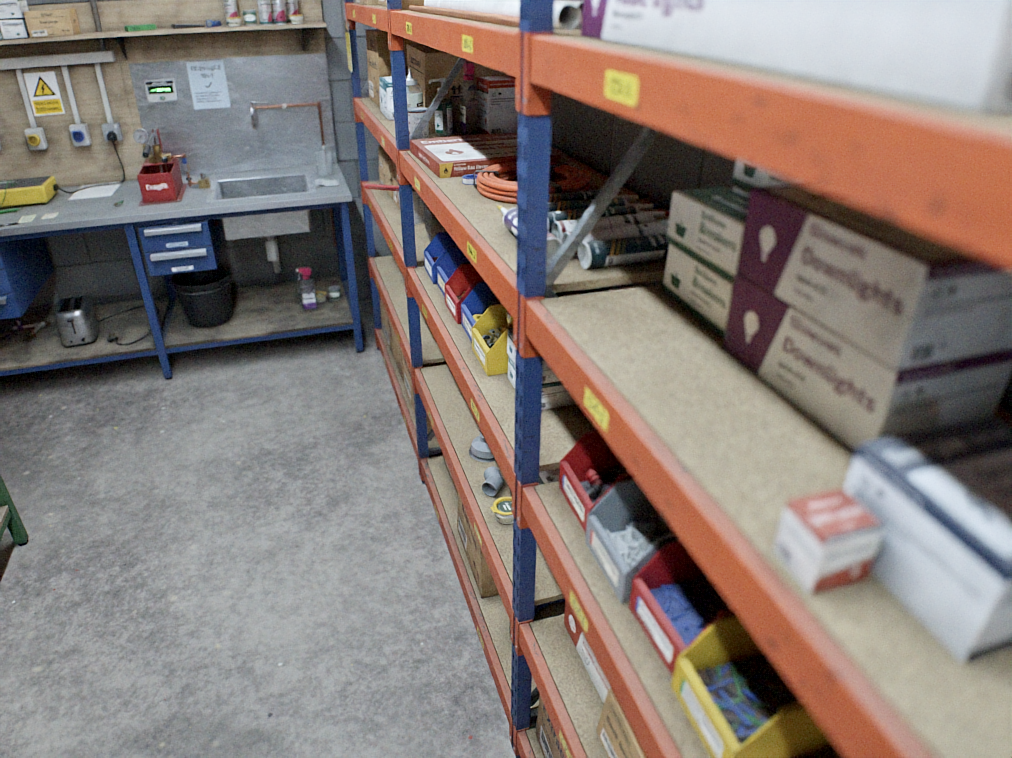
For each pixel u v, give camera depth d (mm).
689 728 923
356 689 2039
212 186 3590
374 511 2736
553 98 2216
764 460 786
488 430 1580
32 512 2705
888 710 509
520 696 1716
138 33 3238
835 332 798
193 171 3813
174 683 2043
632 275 1280
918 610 585
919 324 696
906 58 460
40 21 3107
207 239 3339
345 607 2313
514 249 1396
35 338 3616
